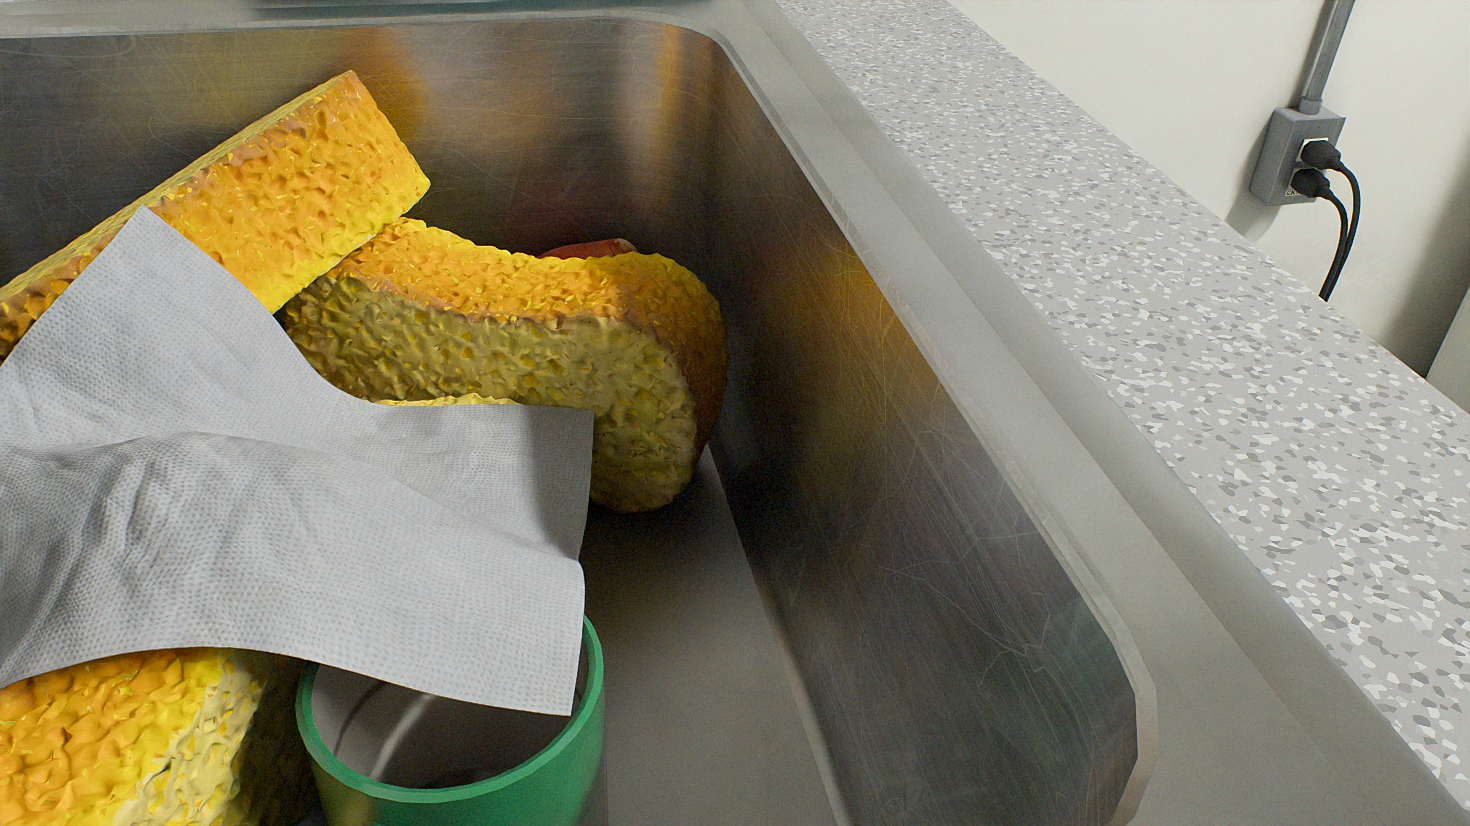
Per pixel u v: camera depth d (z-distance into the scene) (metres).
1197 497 0.266
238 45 0.518
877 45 0.523
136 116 0.524
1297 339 0.325
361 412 0.467
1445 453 0.283
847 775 0.394
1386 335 1.754
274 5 0.534
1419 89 1.502
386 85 0.541
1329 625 0.234
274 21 0.518
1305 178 1.457
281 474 0.331
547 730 0.376
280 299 0.451
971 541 0.290
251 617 0.297
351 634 0.302
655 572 0.483
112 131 0.525
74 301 0.389
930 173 0.410
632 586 0.476
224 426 0.420
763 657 0.447
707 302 0.493
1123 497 0.261
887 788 0.357
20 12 0.513
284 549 0.312
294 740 0.343
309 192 0.459
